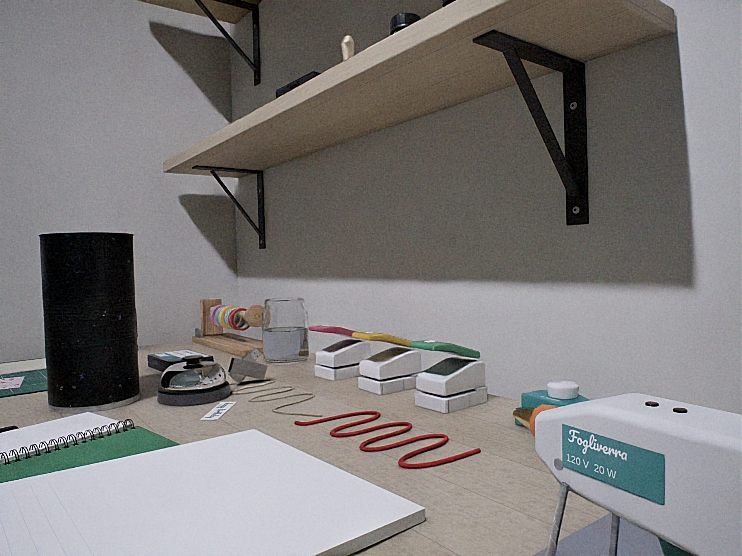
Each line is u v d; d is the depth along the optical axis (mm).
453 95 625
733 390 436
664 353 480
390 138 773
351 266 864
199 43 1168
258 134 788
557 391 489
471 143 652
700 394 456
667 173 471
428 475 395
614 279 515
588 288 537
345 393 648
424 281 729
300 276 996
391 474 399
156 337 1118
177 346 1059
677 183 464
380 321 810
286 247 1034
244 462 404
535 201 583
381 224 798
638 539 290
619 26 442
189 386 610
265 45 1071
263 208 1100
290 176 1011
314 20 922
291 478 372
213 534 293
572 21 431
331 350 741
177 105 1140
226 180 1209
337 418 542
